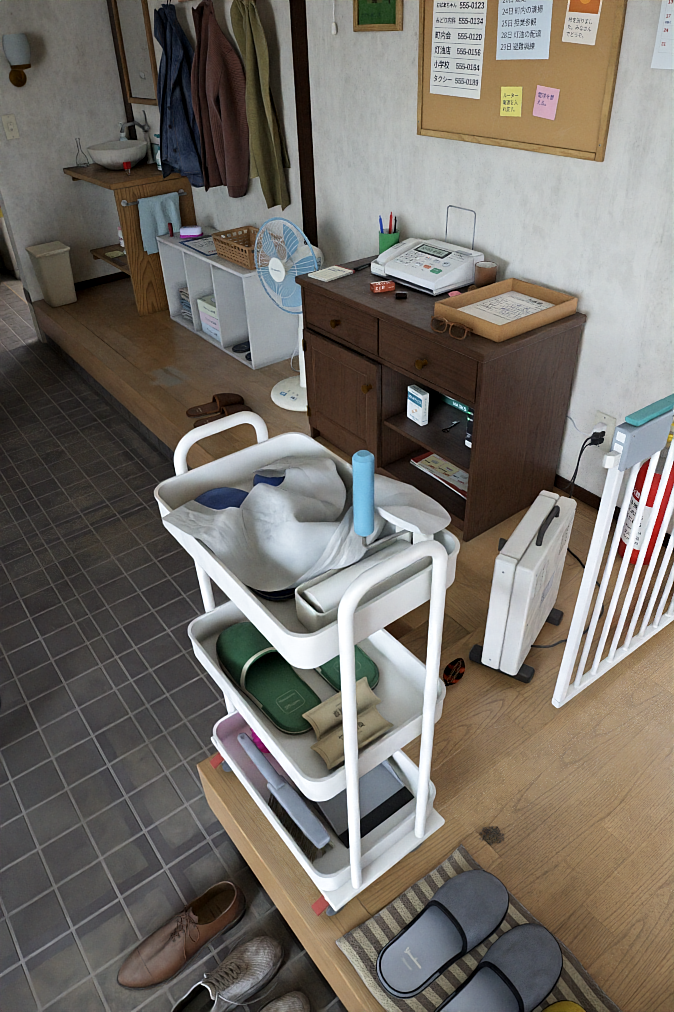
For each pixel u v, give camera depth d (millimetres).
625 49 1538
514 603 1471
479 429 1825
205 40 2695
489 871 1262
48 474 2938
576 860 1270
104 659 2074
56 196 3814
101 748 1816
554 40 1660
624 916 1182
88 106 3694
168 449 2961
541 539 1452
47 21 3379
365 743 1048
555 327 1809
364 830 1246
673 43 1447
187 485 1062
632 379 1883
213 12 2642
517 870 1261
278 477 1052
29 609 2261
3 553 2506
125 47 3510
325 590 832
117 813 1662
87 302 3941
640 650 1687
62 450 3099
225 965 1315
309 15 2336
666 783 1390
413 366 1933
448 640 1740
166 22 2904
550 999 1076
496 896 1175
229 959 1330
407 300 2002
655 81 1515
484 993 1075
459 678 1631
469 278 2070
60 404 3476
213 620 1237
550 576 1582
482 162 2004
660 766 1423
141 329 3553
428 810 1248
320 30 2323
